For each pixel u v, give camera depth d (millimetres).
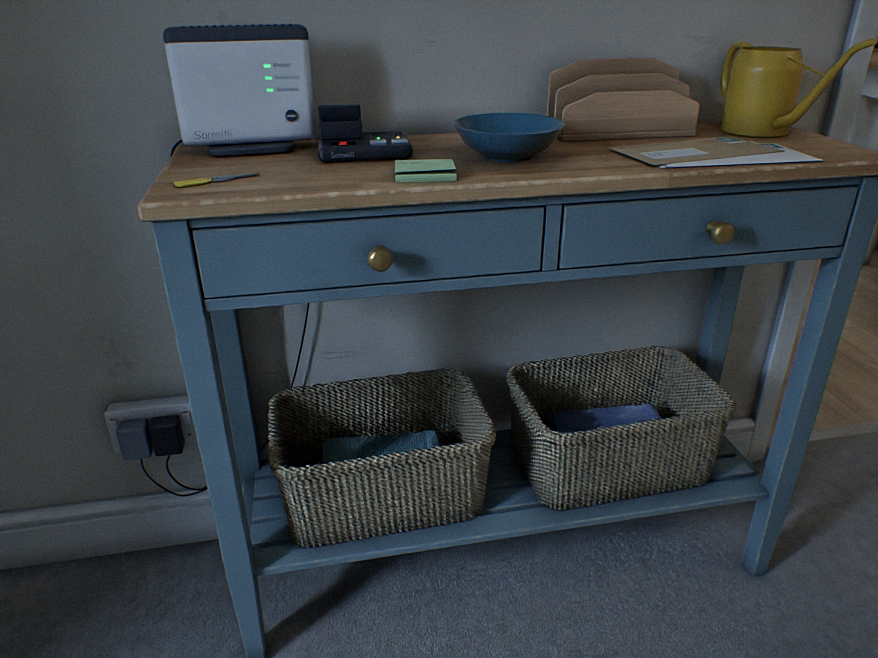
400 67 1054
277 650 1149
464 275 879
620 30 1094
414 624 1194
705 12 1108
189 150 989
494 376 1353
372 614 1213
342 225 817
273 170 882
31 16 930
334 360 1265
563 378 1303
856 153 950
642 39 1107
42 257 1078
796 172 895
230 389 1177
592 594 1250
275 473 1012
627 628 1184
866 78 2579
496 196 828
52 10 932
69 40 951
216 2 965
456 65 1069
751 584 1269
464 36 1052
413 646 1154
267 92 940
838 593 1249
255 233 800
